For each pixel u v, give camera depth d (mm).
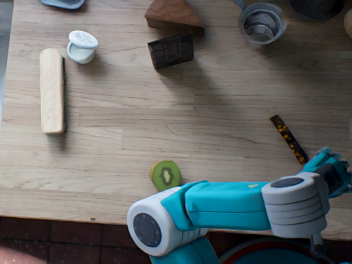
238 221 839
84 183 1312
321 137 1255
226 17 1334
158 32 1351
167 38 1168
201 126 1297
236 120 1288
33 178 1332
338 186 876
